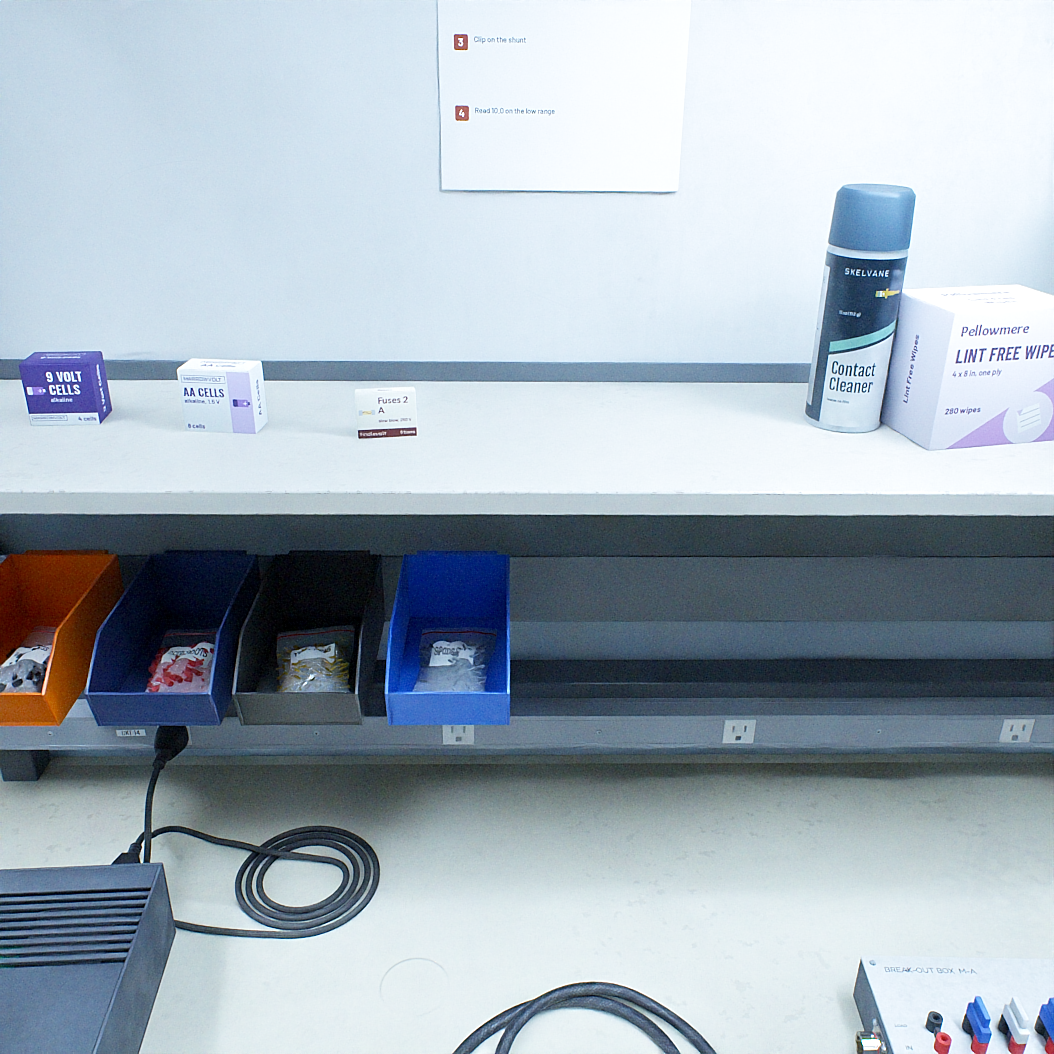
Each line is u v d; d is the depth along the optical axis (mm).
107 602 968
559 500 753
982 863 1044
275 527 1067
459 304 969
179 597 1012
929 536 1086
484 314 973
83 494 744
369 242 942
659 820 1097
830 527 1079
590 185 921
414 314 972
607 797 1130
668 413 914
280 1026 862
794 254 954
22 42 865
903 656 1151
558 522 1070
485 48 872
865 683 1094
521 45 871
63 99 885
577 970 917
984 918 977
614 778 1159
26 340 976
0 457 800
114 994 778
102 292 958
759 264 958
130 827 1079
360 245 943
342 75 881
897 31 874
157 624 1005
